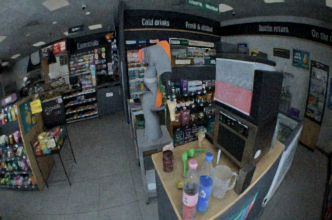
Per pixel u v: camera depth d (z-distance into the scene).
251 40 3.741
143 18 3.825
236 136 0.821
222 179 0.780
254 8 2.744
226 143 0.922
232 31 4.461
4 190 0.939
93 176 2.022
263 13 2.835
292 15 1.996
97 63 5.713
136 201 1.673
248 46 3.928
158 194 1.073
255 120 0.659
